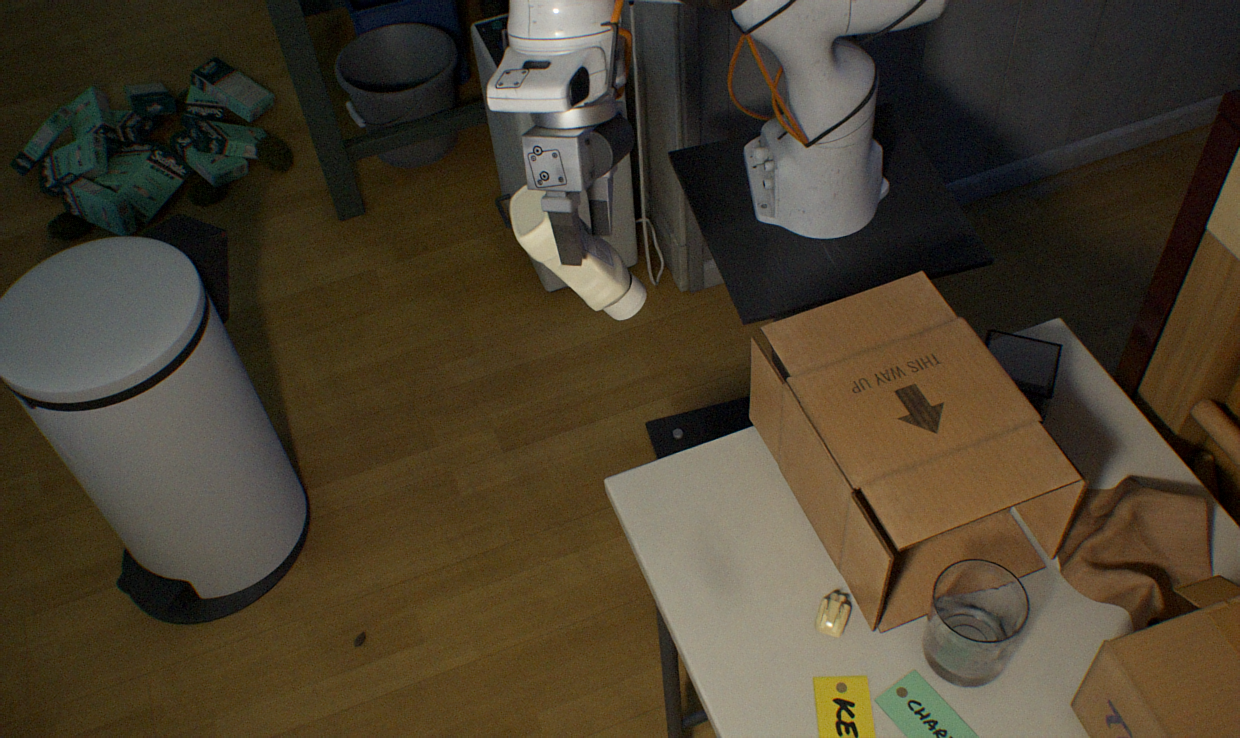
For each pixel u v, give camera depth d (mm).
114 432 1711
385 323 2488
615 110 955
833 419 1148
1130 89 2562
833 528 1184
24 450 2329
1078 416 1331
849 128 1464
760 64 1386
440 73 2634
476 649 2002
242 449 1904
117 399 1666
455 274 2567
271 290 2568
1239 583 1190
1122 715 1023
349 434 2307
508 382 2367
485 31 2290
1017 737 1104
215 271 1870
